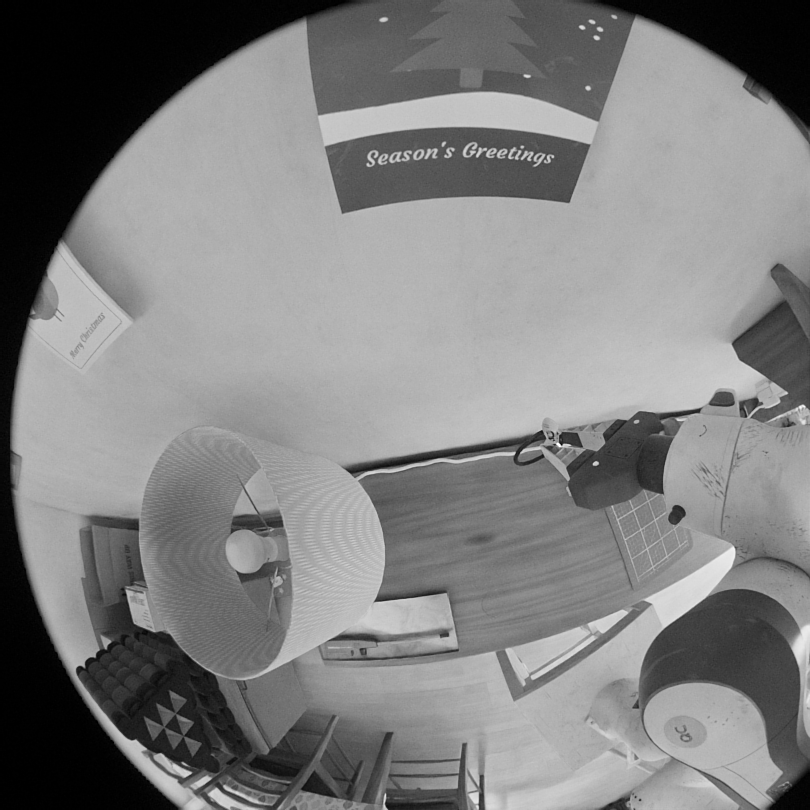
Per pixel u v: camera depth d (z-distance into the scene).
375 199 0.084
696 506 0.144
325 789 0.482
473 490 0.563
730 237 0.115
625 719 0.351
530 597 0.516
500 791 0.866
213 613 0.192
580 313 0.223
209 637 0.155
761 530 0.103
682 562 0.551
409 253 0.138
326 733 0.803
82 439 0.114
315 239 0.109
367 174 0.071
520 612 0.507
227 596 0.239
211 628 0.169
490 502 0.559
